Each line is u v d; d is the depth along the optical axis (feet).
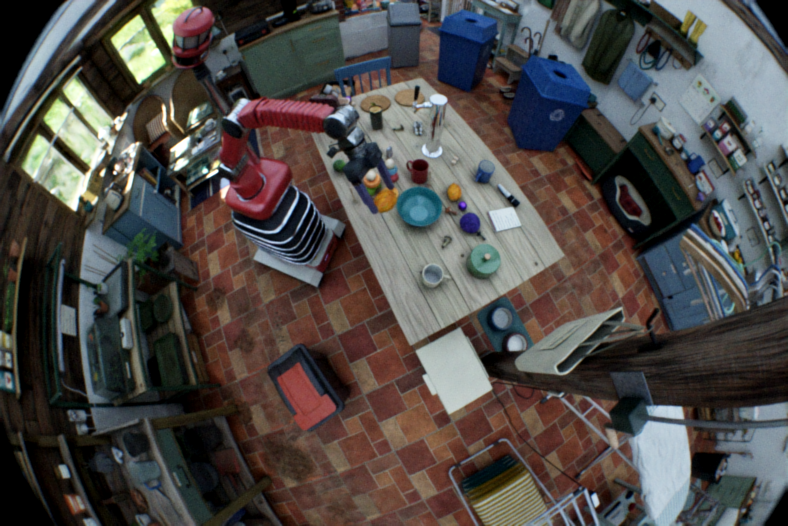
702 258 1.087
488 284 3.599
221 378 5.284
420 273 3.633
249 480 3.980
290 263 5.718
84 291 2.784
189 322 5.677
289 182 4.075
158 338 4.556
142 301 4.934
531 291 6.144
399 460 4.903
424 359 4.033
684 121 3.849
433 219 3.794
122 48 6.743
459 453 4.955
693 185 4.033
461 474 4.784
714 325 0.812
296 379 3.926
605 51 4.696
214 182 7.086
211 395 5.117
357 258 6.337
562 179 7.291
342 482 4.670
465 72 7.699
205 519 2.108
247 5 4.877
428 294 3.544
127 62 6.755
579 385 2.047
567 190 7.162
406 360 5.619
